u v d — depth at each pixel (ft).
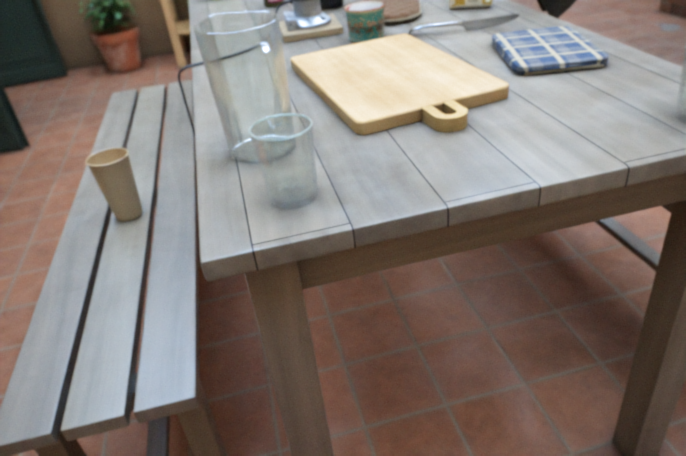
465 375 4.544
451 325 5.028
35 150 9.515
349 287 5.618
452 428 4.150
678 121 2.481
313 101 3.175
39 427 2.679
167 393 2.774
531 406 4.241
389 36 3.873
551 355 4.632
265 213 2.194
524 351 4.695
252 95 3.360
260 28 4.722
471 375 4.538
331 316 5.286
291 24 4.290
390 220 2.067
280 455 4.111
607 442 3.932
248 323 5.331
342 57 3.585
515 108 2.786
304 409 2.693
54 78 13.087
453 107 2.706
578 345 4.693
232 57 4.080
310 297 5.551
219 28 4.869
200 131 2.968
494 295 5.303
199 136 2.913
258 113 3.105
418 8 4.485
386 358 4.777
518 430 4.083
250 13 5.243
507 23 4.057
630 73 3.009
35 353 3.116
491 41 3.742
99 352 3.069
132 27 12.997
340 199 2.226
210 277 2.003
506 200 2.142
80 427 2.671
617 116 2.586
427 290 5.457
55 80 12.938
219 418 4.446
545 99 2.838
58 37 13.119
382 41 3.790
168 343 3.070
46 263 6.572
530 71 3.117
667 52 10.293
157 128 5.753
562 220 2.539
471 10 4.476
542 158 2.329
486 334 4.896
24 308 5.898
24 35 12.433
